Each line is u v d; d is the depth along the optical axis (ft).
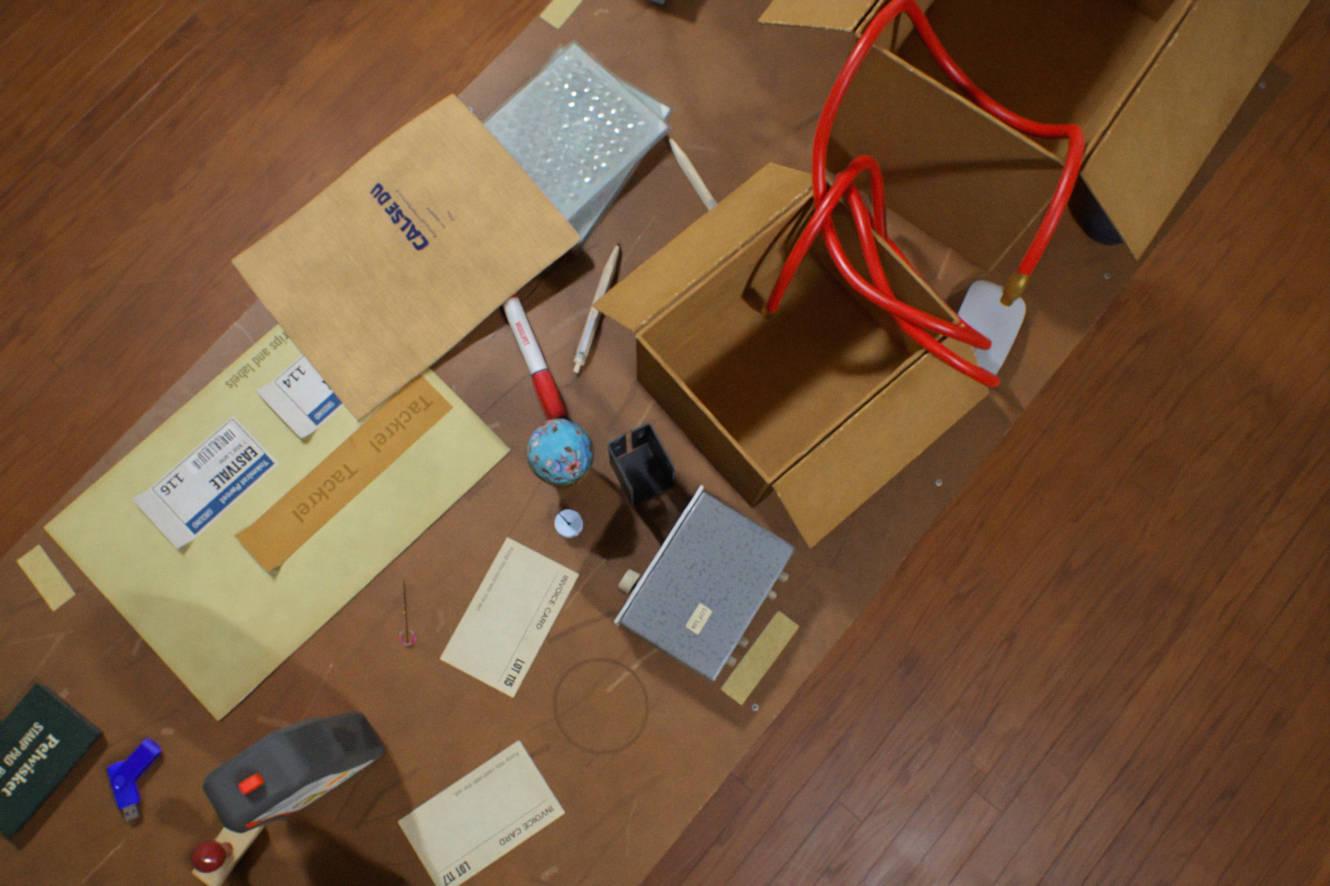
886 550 3.206
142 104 6.543
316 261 3.343
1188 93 2.843
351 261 3.321
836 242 2.946
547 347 3.320
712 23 3.546
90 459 6.107
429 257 3.272
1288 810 5.791
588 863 3.023
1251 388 6.256
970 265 3.387
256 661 3.118
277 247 3.378
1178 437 6.194
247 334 3.319
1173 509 6.111
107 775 3.058
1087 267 3.389
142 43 6.624
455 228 3.259
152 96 6.554
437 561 3.187
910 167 3.143
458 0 6.703
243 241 6.375
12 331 6.252
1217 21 2.848
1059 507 6.106
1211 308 6.351
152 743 3.067
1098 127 2.800
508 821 3.042
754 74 3.511
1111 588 6.018
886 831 5.750
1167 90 2.801
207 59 6.607
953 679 5.911
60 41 6.621
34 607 3.149
